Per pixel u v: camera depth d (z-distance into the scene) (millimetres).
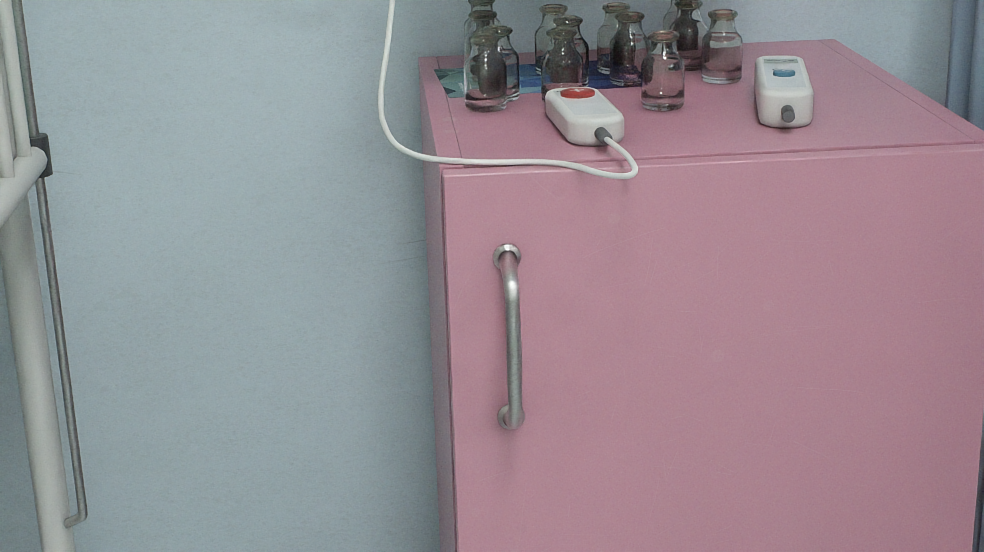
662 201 1129
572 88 1246
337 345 1627
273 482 1672
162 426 1640
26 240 1408
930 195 1146
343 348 1629
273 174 1561
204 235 1575
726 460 1203
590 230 1132
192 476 1662
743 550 1231
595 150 1158
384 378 1644
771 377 1183
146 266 1581
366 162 1565
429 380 1649
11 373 1606
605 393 1176
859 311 1172
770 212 1139
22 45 1326
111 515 1669
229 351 1619
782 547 1233
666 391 1180
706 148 1154
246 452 1658
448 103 1323
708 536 1224
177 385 1626
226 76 1524
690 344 1169
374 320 1621
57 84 1513
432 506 1698
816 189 1137
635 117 1254
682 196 1129
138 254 1576
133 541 1681
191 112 1533
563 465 1193
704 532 1223
